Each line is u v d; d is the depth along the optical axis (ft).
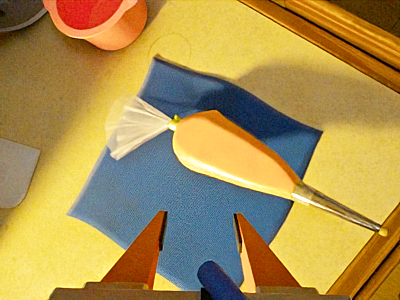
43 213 1.412
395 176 1.069
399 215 1.046
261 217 1.156
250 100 1.246
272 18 1.293
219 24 1.349
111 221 1.310
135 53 1.436
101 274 1.287
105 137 1.398
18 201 1.449
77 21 1.441
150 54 1.414
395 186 1.064
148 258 0.505
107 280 0.449
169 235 1.237
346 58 1.184
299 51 1.235
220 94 1.285
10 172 1.490
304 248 1.104
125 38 1.382
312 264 1.088
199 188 1.240
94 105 1.444
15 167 1.487
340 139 1.137
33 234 1.406
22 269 1.389
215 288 0.336
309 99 1.192
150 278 0.481
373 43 1.104
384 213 1.058
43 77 1.553
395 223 1.045
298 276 1.093
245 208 1.179
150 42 1.425
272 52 1.264
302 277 1.089
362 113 1.133
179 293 0.364
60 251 1.355
